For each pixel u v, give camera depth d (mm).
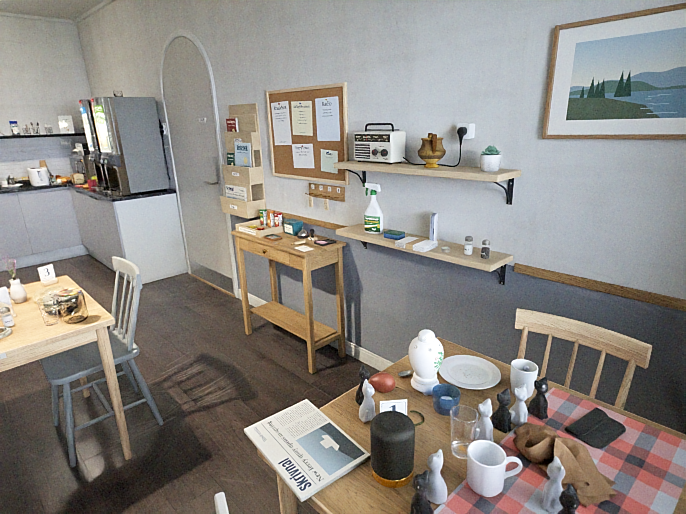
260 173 3176
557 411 1209
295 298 3279
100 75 5169
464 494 958
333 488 985
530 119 1740
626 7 1445
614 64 1494
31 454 2169
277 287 3429
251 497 1870
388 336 2634
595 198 1639
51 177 5248
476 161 1949
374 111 2304
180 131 3986
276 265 3364
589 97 1568
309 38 2527
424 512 872
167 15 3670
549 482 906
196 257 4396
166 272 4510
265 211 3082
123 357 2137
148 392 2261
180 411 2435
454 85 1941
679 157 1435
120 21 4386
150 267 4386
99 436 2269
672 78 1395
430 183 2154
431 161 1967
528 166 1789
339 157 2560
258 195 3291
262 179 3198
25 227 4909
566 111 1631
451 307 2240
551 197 1752
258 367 2833
